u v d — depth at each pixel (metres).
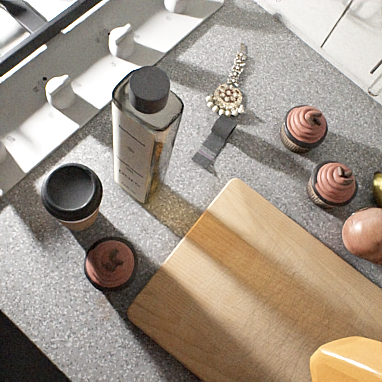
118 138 0.469
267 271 0.583
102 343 0.549
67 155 0.617
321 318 0.574
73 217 0.492
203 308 0.557
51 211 0.491
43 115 0.624
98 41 0.673
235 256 0.583
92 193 0.494
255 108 0.681
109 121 0.641
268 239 0.597
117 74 0.660
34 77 0.640
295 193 0.647
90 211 0.498
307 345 0.561
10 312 0.546
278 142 0.669
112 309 0.563
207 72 0.689
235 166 0.647
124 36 0.644
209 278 0.570
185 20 0.706
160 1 0.711
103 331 0.554
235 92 0.682
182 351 0.538
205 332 0.549
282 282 0.581
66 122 0.625
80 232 0.587
